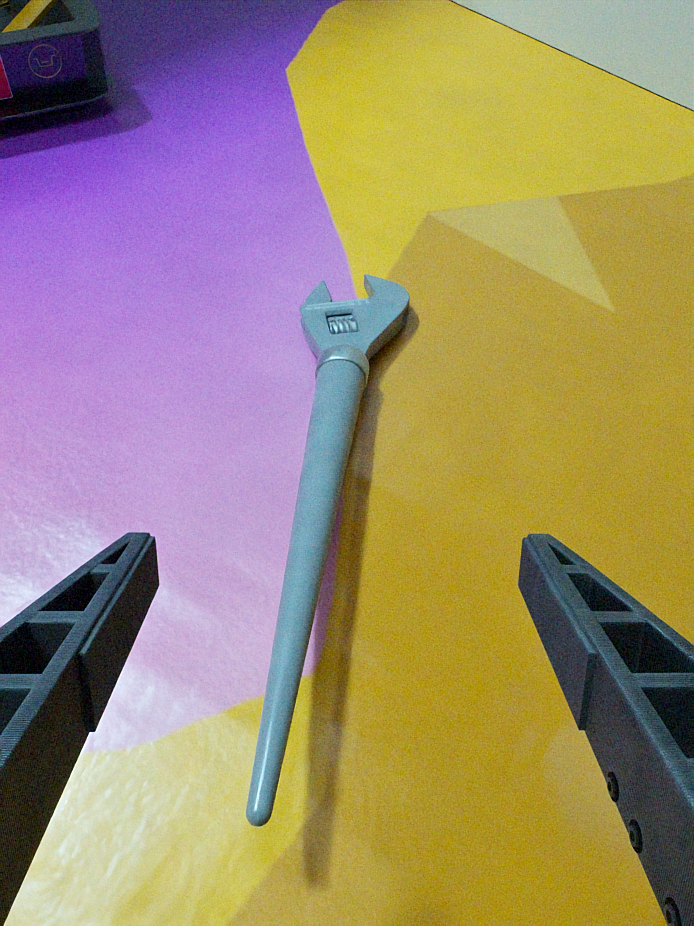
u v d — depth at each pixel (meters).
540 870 0.237
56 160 0.457
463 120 0.523
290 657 0.238
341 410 0.315
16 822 0.081
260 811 0.207
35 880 0.225
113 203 0.435
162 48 0.556
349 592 0.292
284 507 0.314
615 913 0.231
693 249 0.449
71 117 0.489
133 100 0.508
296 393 0.354
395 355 0.375
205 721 0.258
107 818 0.237
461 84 0.556
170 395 0.347
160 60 0.545
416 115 0.523
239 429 0.338
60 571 0.288
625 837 0.244
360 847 0.237
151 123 0.491
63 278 0.392
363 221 0.442
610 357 0.385
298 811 0.242
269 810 0.208
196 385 0.352
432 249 0.430
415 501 0.321
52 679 0.093
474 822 0.244
